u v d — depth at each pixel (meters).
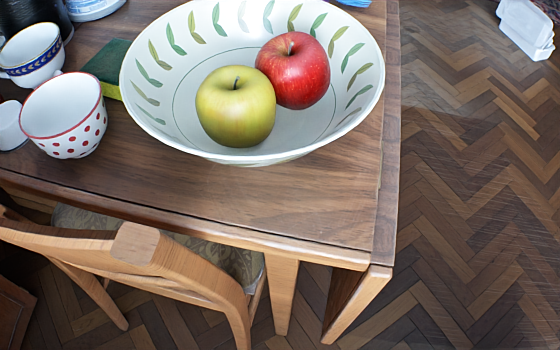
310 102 0.338
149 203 0.328
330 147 0.364
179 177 0.344
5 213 0.467
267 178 0.343
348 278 0.444
